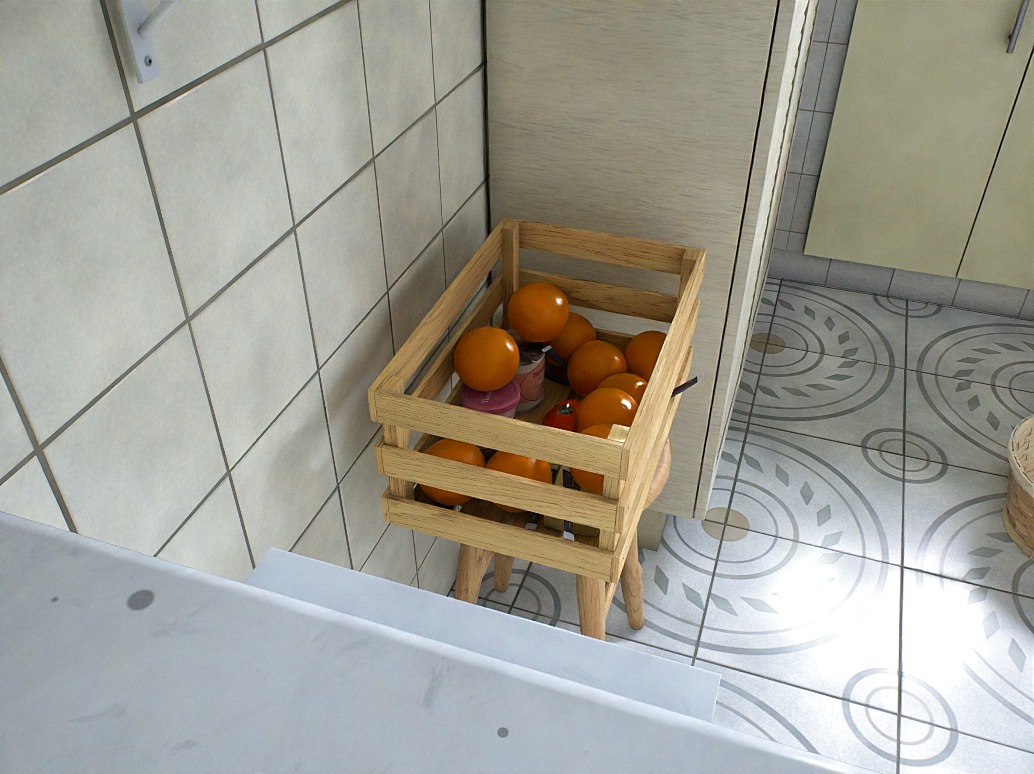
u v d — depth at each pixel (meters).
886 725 1.327
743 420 1.881
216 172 0.702
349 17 0.843
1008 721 1.332
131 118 0.607
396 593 0.459
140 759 0.368
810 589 1.528
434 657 0.406
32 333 0.562
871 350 2.076
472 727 0.378
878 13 1.859
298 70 0.781
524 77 1.165
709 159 1.146
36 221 0.547
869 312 2.202
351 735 0.376
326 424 0.967
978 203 2.011
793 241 2.228
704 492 1.476
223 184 0.714
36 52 0.523
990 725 1.327
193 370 0.726
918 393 1.950
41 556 0.454
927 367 2.024
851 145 2.030
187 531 0.762
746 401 1.930
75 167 0.568
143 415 0.678
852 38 1.903
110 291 0.619
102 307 0.615
